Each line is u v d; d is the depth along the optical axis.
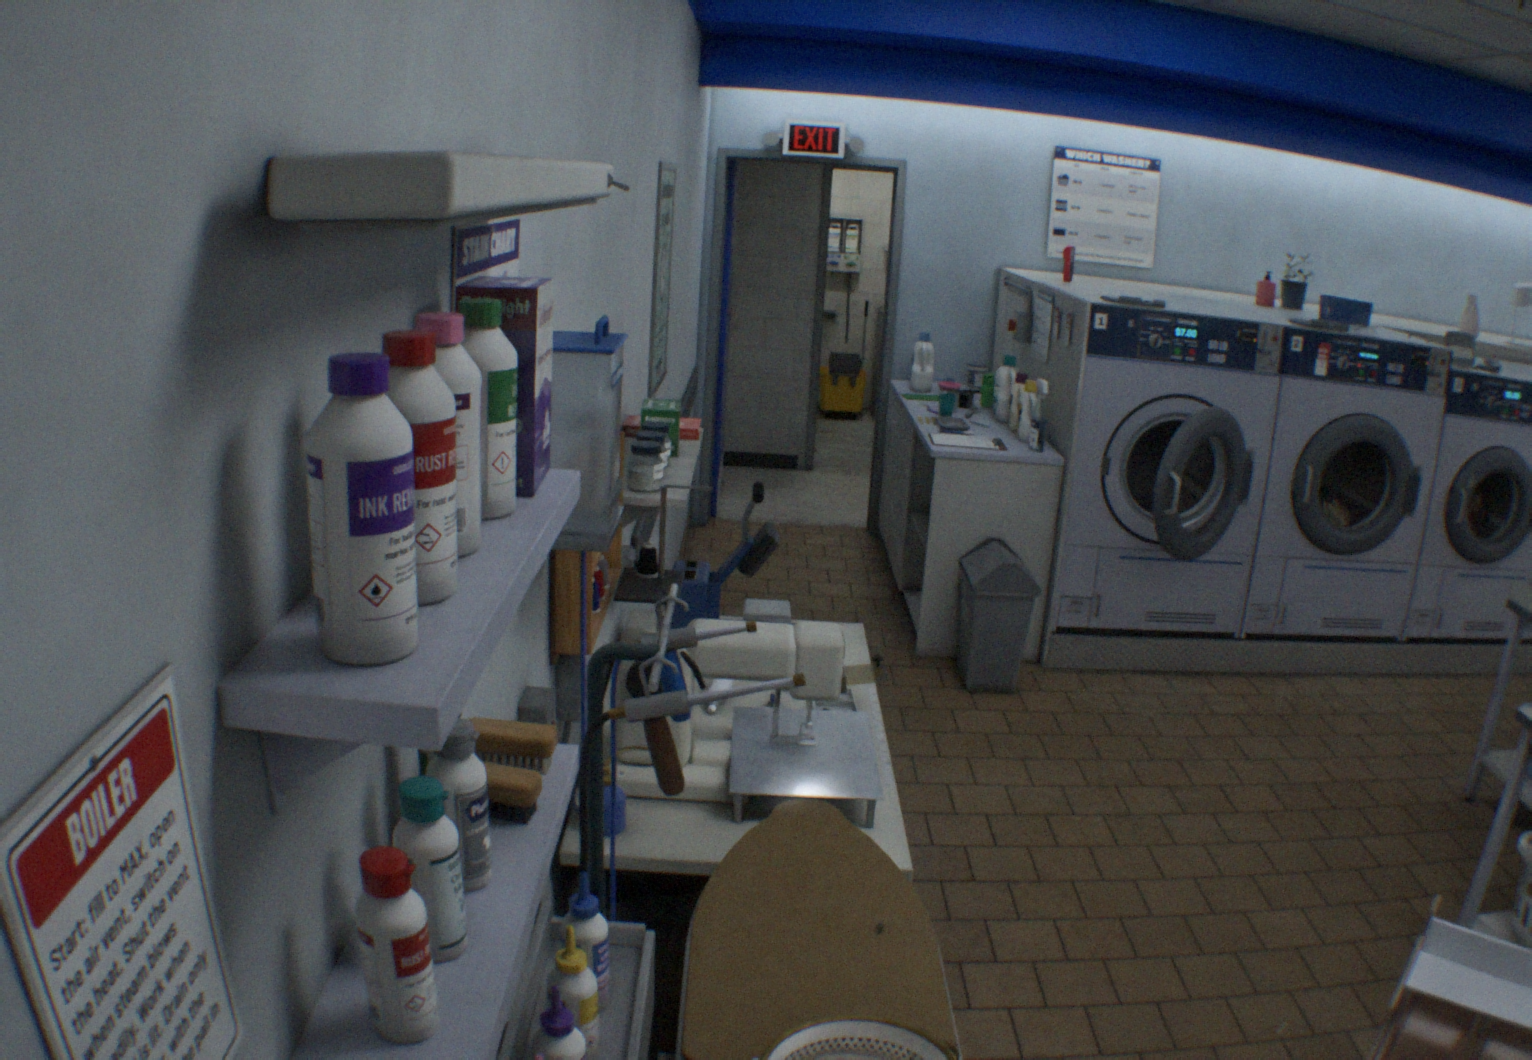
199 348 0.625
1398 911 3.137
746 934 1.552
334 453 0.680
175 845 0.598
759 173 7.531
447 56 1.081
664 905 3.047
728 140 6.090
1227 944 3.031
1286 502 4.798
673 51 3.588
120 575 0.545
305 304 0.792
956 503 4.845
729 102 6.032
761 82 4.926
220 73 0.599
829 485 7.731
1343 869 3.396
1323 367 4.618
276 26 0.667
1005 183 6.159
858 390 9.706
